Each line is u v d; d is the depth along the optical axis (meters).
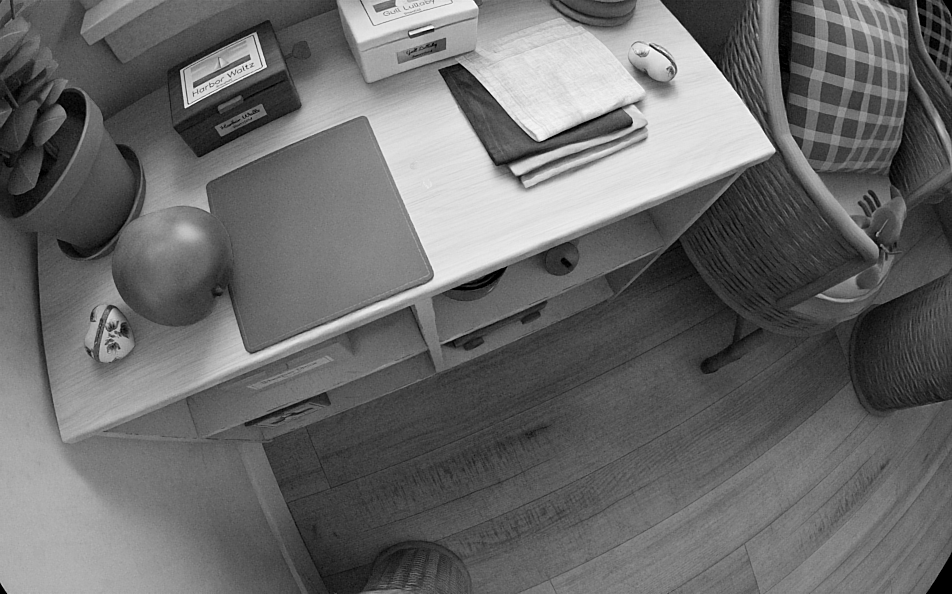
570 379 1.023
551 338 1.047
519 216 0.428
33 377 0.362
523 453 0.978
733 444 0.980
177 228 0.335
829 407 1.000
